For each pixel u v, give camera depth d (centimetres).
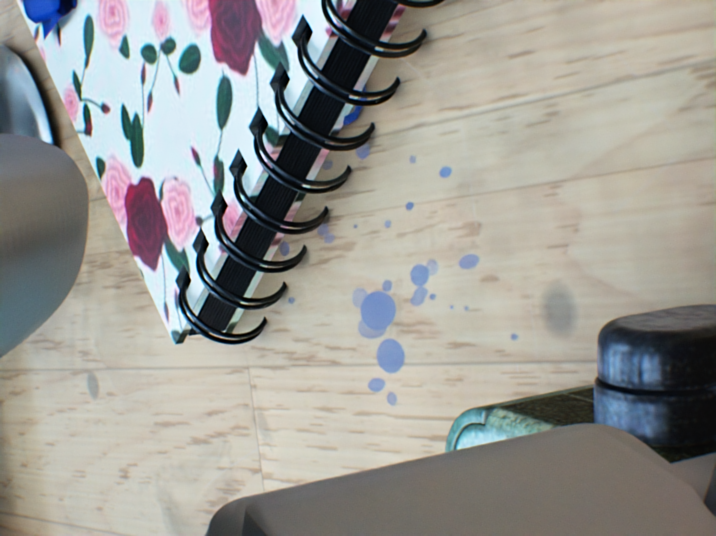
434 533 6.5
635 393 22.7
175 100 36.5
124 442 44.1
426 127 31.2
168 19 36.3
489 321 30.2
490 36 29.3
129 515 44.3
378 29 31.5
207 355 39.6
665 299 26.3
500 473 6.9
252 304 35.7
